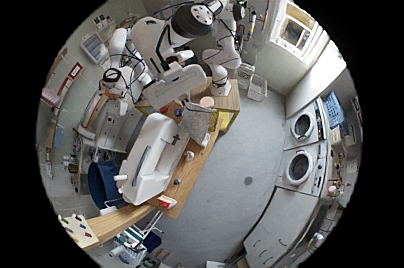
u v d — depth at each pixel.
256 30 0.550
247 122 1.336
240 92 1.503
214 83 0.632
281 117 1.296
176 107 0.655
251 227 0.847
